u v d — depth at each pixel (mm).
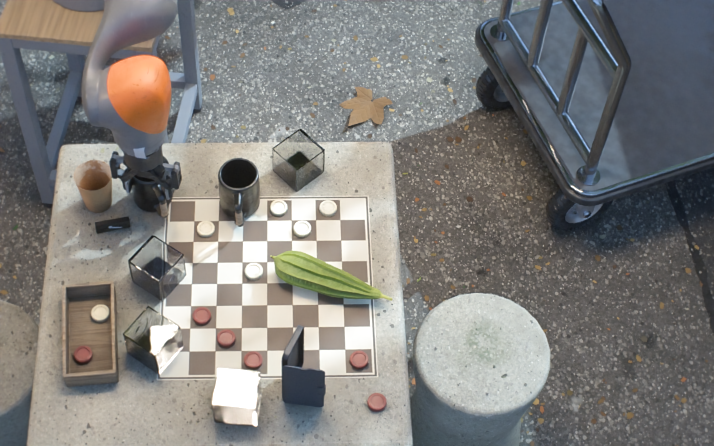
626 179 3204
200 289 2441
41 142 3191
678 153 3262
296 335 2225
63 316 2341
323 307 2433
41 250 3336
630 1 3564
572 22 3503
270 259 2488
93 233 2500
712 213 3519
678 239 3463
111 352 2349
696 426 3145
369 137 3603
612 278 3380
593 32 2934
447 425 2778
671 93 3377
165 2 2231
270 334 2394
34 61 3703
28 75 3671
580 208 3362
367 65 3756
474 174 3550
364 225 2544
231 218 2537
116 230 2507
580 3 3547
